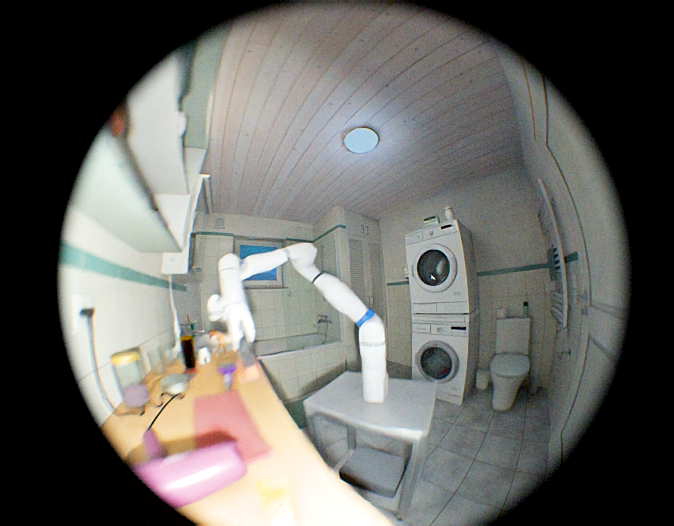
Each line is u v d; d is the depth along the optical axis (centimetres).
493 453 51.0
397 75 54.0
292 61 43.1
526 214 109.9
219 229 197.2
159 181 37.7
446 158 125.7
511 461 37.4
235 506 7.6
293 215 245.7
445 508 28.3
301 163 136.7
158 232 31.7
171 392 29.9
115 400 13.2
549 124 24.1
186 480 6.4
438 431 92.1
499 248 138.8
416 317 162.9
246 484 12.3
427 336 152.3
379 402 54.9
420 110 78.4
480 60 27.4
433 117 82.4
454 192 175.3
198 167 55.3
